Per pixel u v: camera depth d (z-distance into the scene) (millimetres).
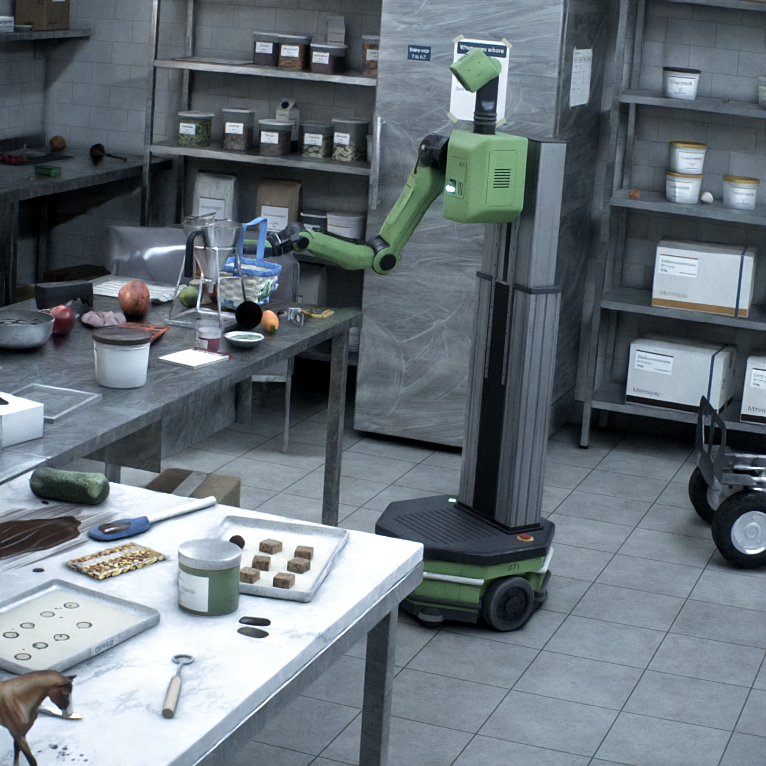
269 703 2219
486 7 6084
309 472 6119
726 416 6551
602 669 4563
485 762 3963
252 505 5704
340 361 4544
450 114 6203
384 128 6298
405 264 6371
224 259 4219
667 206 6408
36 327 3799
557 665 4571
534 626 4838
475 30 6114
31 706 1810
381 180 6340
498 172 4589
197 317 4305
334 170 6807
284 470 6118
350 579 2597
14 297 6402
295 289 6186
